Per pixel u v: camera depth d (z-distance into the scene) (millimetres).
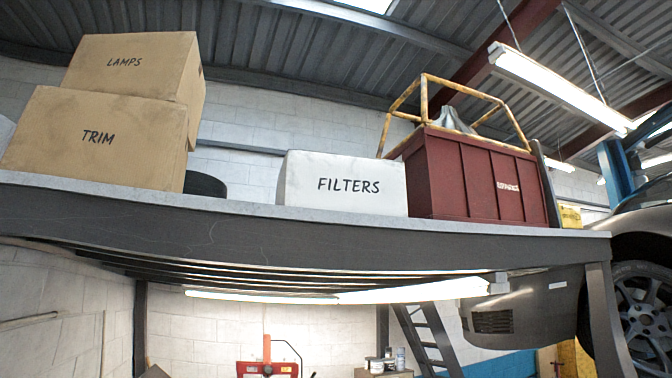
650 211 1400
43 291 1032
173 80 887
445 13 2925
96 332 1570
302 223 785
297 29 3148
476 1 2739
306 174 928
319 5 2804
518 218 1099
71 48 2903
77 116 735
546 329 1403
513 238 1007
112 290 1940
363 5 2884
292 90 3782
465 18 2994
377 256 823
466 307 1998
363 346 3229
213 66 3537
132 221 648
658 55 3109
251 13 2910
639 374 1183
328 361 3061
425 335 3494
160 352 2544
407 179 1134
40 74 2855
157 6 2651
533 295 1487
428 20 3037
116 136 773
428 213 992
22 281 913
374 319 3366
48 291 1067
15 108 2663
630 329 1262
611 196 3366
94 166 725
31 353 988
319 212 796
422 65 3646
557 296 1411
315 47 3391
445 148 1071
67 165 691
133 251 634
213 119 3471
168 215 683
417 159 1087
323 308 3232
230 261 701
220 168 3333
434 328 2865
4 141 790
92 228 606
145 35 922
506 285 1060
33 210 560
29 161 648
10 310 875
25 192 564
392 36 3052
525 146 1270
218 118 3495
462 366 3514
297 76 3825
